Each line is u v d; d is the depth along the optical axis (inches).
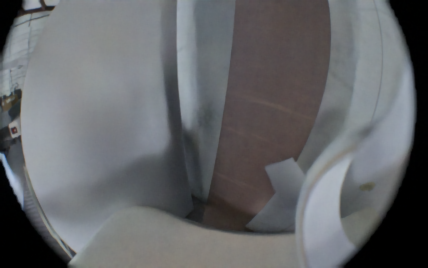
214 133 24.25
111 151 13.63
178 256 4.45
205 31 20.19
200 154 28.43
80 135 9.98
